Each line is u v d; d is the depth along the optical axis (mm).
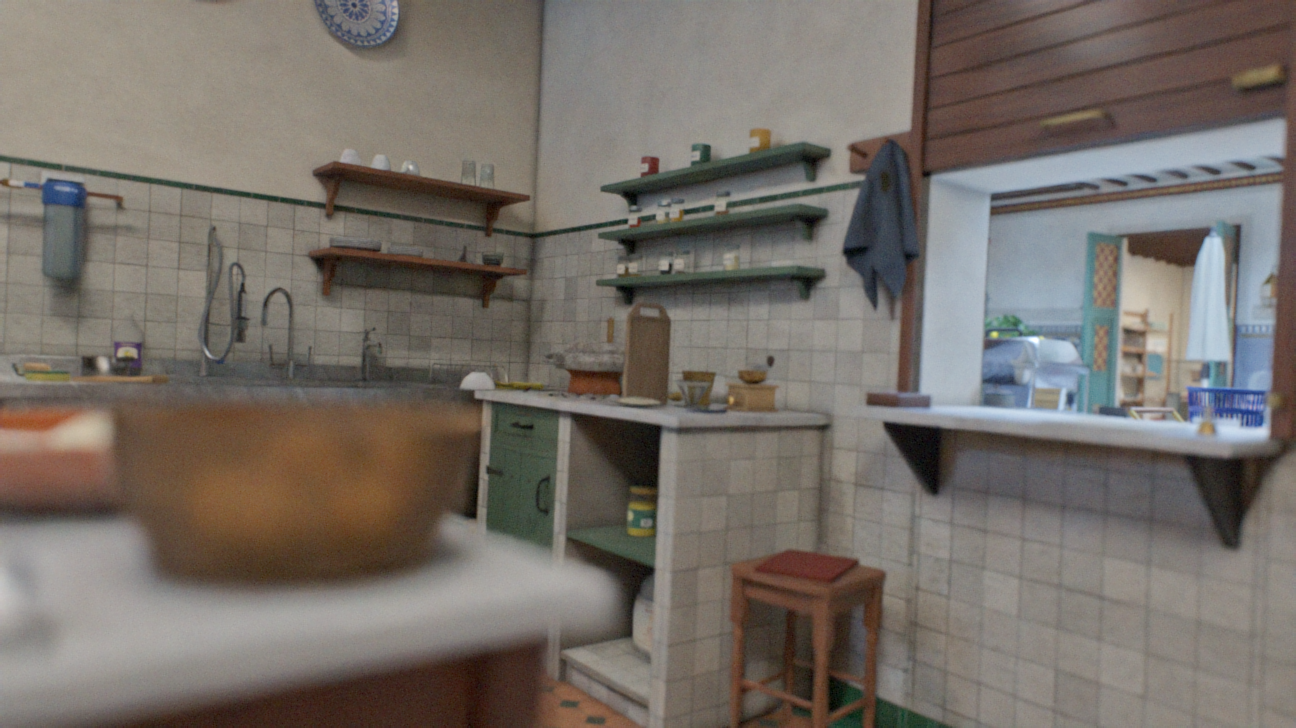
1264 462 1844
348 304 3705
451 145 3968
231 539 637
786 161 2885
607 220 3753
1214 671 1904
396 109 3808
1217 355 7904
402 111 3825
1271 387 1798
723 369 3143
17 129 3016
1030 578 2225
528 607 692
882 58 2645
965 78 2386
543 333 4132
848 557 2675
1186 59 1961
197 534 640
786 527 2677
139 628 579
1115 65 2080
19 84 3017
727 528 2526
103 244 3170
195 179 3344
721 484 2506
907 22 2580
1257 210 9499
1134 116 2041
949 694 2393
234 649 561
